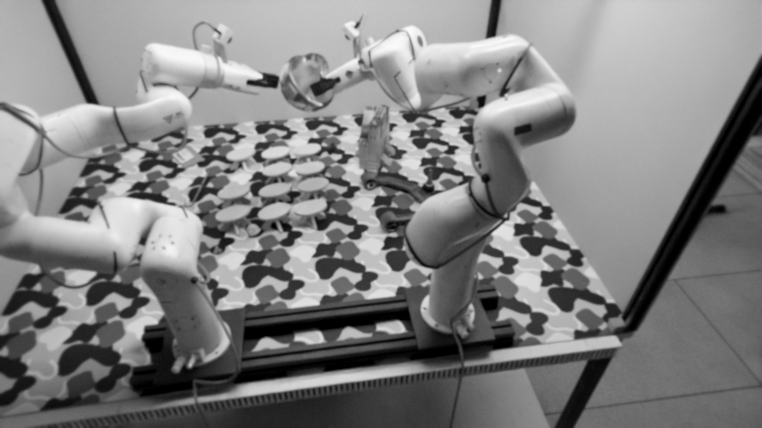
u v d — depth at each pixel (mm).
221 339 1075
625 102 1115
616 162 1170
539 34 1492
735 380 2062
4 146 783
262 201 1553
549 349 1129
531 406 1731
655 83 1014
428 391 1776
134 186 1618
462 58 741
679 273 2531
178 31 1685
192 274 902
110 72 1742
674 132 974
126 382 1066
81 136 907
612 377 2072
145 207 939
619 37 1115
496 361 1105
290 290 1266
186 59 988
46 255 821
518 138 691
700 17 885
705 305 2369
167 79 980
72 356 1118
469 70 735
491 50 742
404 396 1762
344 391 1092
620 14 1104
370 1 1712
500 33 1788
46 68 1529
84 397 1040
